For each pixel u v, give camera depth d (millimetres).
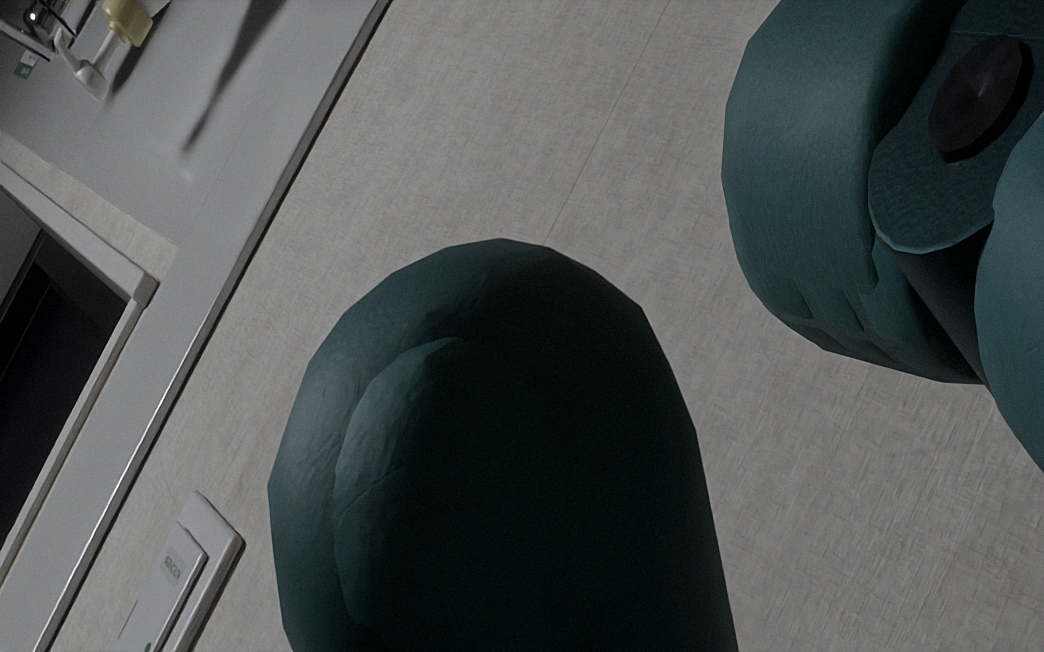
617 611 65
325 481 66
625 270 566
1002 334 74
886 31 89
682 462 69
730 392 490
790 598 429
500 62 723
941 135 82
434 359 65
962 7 88
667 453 67
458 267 70
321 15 927
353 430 66
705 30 601
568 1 700
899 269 87
